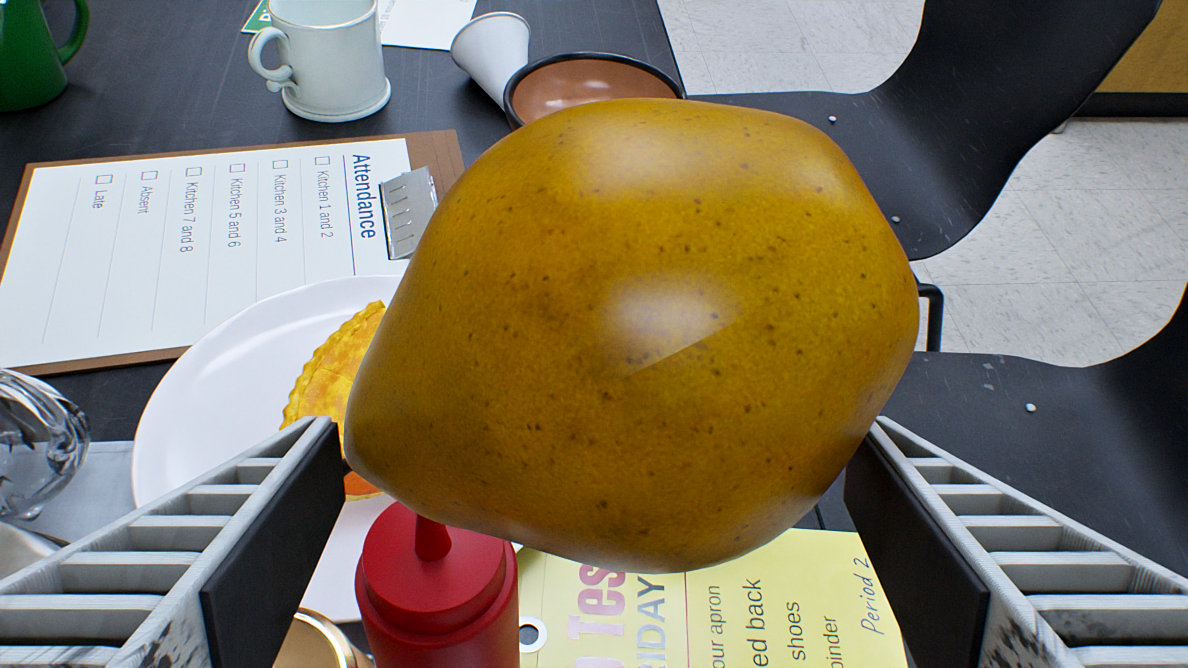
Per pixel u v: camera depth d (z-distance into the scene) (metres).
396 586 0.286
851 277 0.103
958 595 0.093
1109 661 0.076
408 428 0.118
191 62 0.820
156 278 0.619
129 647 0.077
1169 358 0.931
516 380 0.101
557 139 0.109
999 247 1.903
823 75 2.354
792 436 0.102
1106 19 1.021
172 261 0.631
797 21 2.554
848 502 0.133
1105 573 0.092
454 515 0.124
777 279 0.100
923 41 1.313
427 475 0.120
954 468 0.115
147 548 0.100
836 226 0.103
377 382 0.124
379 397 0.123
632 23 0.925
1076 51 1.056
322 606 0.449
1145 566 0.090
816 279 0.101
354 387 0.133
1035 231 1.950
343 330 0.516
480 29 0.775
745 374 0.098
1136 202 2.049
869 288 0.104
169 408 0.527
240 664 0.096
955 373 1.015
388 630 0.291
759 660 0.459
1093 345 1.715
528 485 0.106
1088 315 1.773
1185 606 0.084
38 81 0.742
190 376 0.545
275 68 0.822
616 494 0.102
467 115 0.789
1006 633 0.084
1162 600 0.085
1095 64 1.018
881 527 0.118
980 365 1.025
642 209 0.100
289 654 0.357
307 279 0.628
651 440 0.099
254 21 0.874
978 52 1.220
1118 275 1.864
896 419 0.966
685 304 0.098
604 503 0.103
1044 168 2.120
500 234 0.104
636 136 0.106
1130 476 0.921
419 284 0.115
